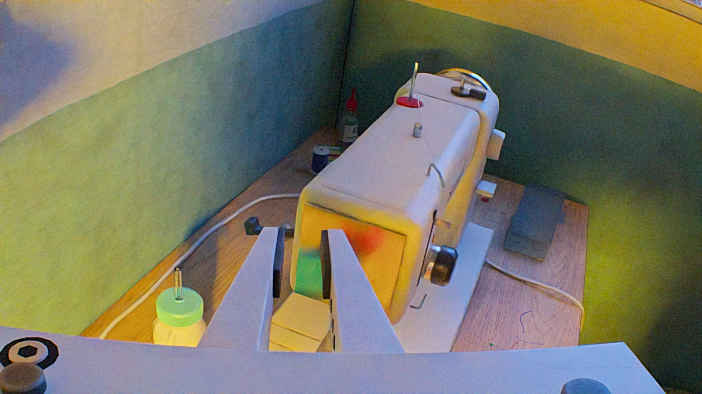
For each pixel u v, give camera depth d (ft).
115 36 1.822
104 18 1.736
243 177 3.151
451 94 2.226
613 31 3.298
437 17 3.688
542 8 3.414
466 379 0.216
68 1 1.550
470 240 2.579
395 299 1.517
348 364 0.224
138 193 2.253
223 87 2.646
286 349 1.876
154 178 2.335
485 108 2.173
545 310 2.615
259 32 2.784
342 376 0.216
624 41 3.295
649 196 3.639
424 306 2.156
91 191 1.959
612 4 3.226
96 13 1.690
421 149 1.759
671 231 3.670
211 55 2.455
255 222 1.760
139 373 0.205
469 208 2.364
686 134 3.366
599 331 4.220
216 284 2.476
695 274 3.717
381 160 1.659
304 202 1.480
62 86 1.658
